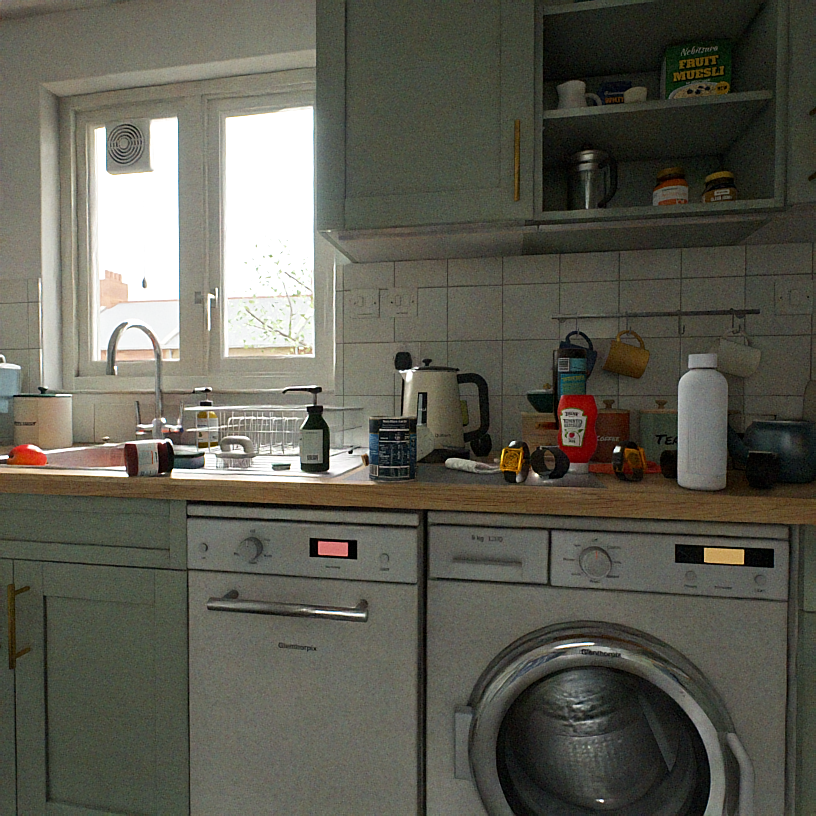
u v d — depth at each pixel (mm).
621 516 842
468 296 1486
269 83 1667
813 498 792
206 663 1010
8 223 1764
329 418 1567
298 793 982
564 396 1036
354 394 1552
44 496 1083
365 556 945
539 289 1450
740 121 1189
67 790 1096
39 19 1727
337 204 1235
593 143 1292
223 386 1717
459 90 1187
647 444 1207
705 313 1338
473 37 1179
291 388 1082
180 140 1750
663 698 879
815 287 1329
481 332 1481
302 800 981
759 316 1353
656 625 902
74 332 1819
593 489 865
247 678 996
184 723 1035
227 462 1105
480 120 1180
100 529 1069
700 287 1377
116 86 1746
